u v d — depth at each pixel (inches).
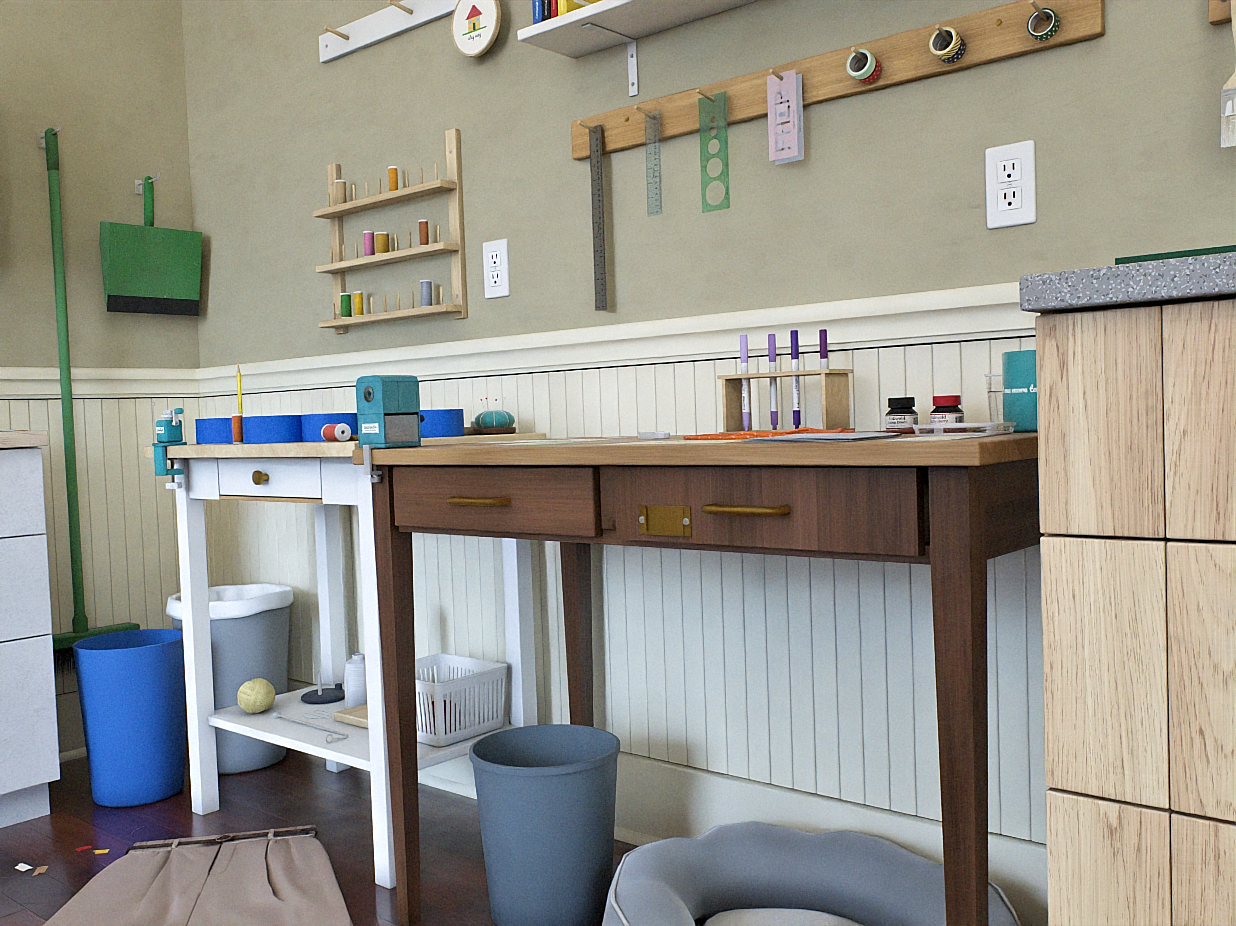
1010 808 63.70
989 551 46.64
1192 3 55.47
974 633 44.38
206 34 114.03
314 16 102.09
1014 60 61.29
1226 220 55.01
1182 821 37.65
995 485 47.14
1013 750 63.40
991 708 64.11
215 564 118.43
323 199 102.69
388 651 68.43
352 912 71.33
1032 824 62.92
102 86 110.55
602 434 82.18
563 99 82.90
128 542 112.47
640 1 70.93
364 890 74.64
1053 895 40.62
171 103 116.00
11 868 80.66
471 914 70.43
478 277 89.86
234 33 110.71
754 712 74.76
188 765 103.96
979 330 62.78
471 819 87.21
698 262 75.75
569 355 83.19
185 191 117.16
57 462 107.21
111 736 92.00
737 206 73.48
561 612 85.86
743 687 75.23
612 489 56.27
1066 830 40.19
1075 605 39.56
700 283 75.74
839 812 70.32
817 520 48.26
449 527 63.89
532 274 85.93
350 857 80.42
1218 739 36.80
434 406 94.19
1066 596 39.75
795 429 64.86
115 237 107.55
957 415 60.15
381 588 68.46
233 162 112.06
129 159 112.61
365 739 82.38
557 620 86.27
